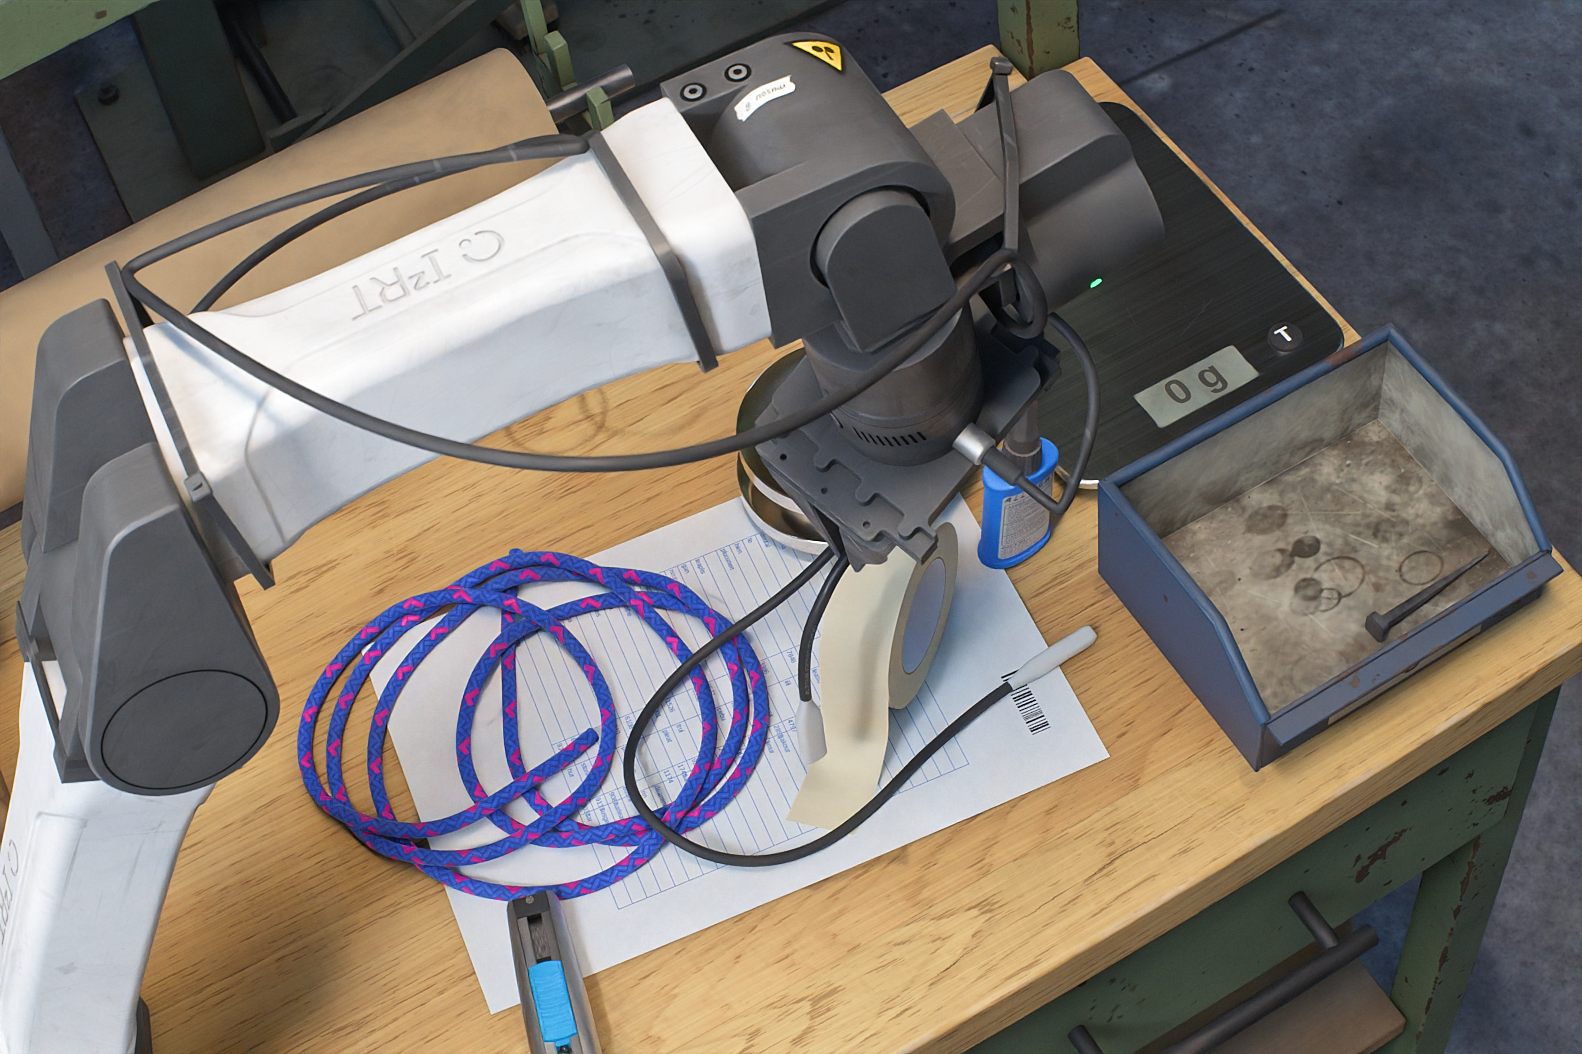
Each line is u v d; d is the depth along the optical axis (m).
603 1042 0.976
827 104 0.679
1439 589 1.058
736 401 1.177
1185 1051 1.057
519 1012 0.988
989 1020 0.981
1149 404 1.126
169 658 0.654
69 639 0.676
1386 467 1.107
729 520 1.131
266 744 1.082
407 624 1.106
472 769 1.055
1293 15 2.618
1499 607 1.013
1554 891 1.938
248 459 0.635
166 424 0.625
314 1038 0.988
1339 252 2.395
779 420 0.607
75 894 0.746
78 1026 0.799
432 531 1.147
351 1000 0.998
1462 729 1.037
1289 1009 1.439
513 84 1.039
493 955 1.004
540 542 1.137
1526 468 2.207
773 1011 0.977
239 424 0.632
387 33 2.732
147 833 0.737
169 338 0.653
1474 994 1.891
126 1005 0.805
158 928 1.028
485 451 0.585
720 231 0.657
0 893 0.773
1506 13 2.593
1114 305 1.166
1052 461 1.055
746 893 1.010
